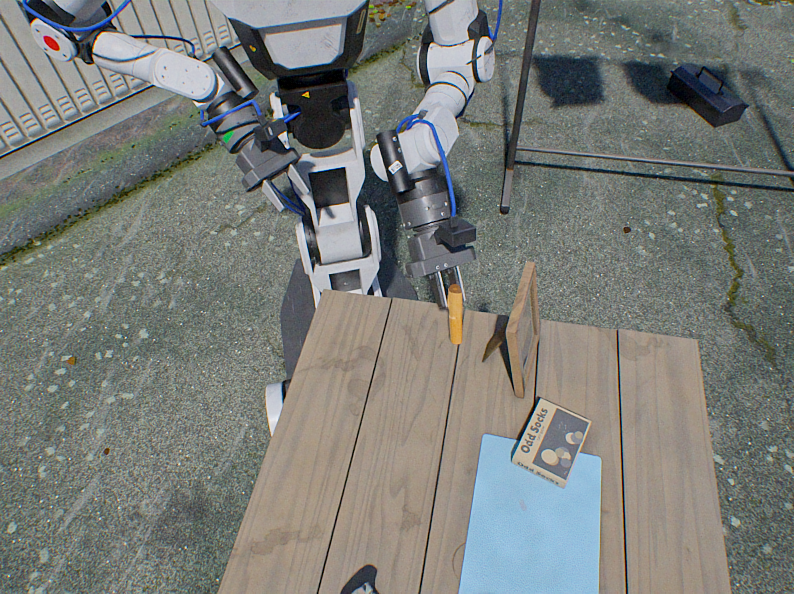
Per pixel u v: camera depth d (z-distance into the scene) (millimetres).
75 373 1966
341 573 875
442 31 1020
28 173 2617
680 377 1055
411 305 1175
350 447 995
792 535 1576
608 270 2159
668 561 869
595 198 2393
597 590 844
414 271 921
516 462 948
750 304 2044
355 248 1414
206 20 2978
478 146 2622
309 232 1383
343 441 1002
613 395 1038
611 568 866
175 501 1689
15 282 2222
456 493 941
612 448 979
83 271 2244
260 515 931
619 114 2729
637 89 2845
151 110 2880
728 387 1851
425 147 885
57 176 2597
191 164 2614
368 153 2618
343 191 1338
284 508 936
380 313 1165
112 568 1584
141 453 1782
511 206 2381
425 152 890
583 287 2115
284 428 1021
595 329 1125
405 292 1915
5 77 2491
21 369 1983
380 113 2798
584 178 2469
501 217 2345
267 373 1940
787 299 2051
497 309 2068
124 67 1035
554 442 954
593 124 2690
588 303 2070
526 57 2019
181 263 2252
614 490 936
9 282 2223
